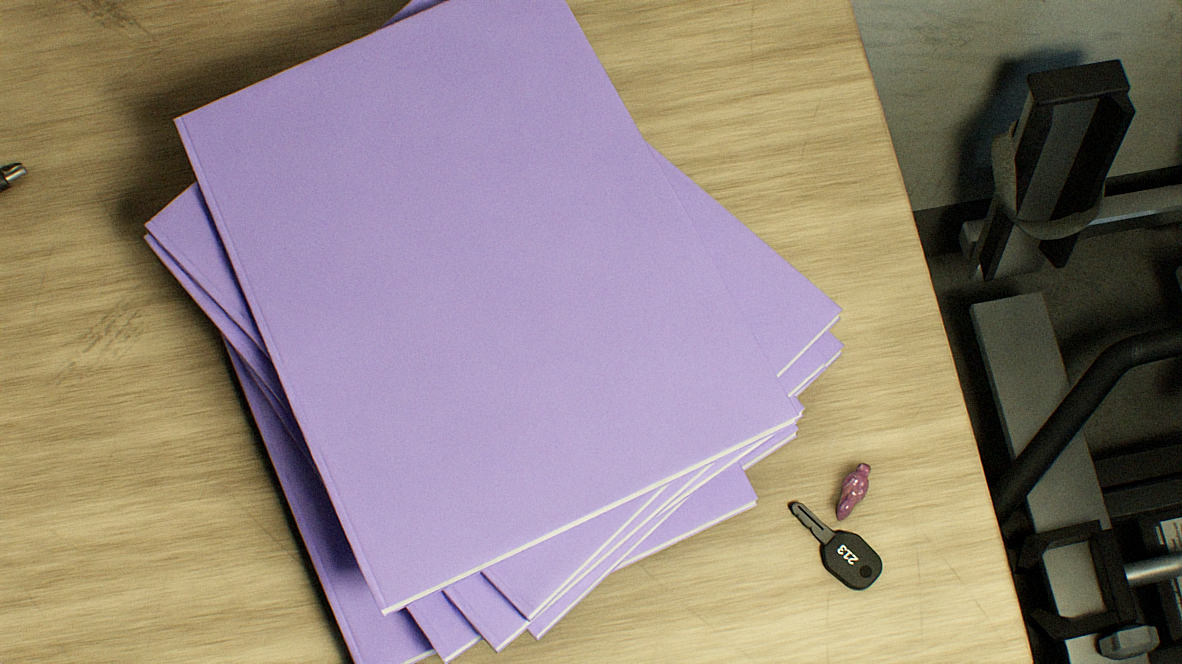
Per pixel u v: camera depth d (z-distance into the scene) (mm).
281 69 733
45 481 660
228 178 639
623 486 582
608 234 622
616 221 624
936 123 1390
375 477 587
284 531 647
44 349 683
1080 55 1320
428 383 601
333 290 618
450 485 585
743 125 711
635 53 728
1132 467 1466
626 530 594
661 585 632
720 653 620
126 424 668
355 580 619
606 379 599
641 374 599
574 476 584
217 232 640
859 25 1219
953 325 1634
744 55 725
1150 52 1334
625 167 633
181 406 670
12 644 632
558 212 627
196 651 629
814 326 613
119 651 630
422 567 573
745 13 734
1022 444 1424
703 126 712
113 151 721
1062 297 1641
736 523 641
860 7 1195
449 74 653
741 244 628
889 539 635
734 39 729
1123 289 1641
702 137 710
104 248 701
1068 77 1177
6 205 712
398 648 608
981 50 1285
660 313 608
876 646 618
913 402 657
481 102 648
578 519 579
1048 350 1458
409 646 608
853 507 641
